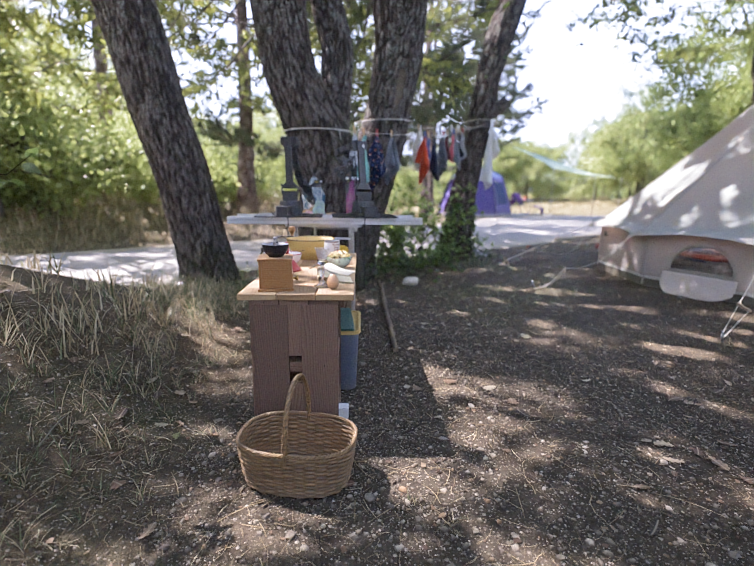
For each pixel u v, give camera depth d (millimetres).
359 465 1363
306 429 1387
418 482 1282
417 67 4236
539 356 2284
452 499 1217
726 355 2363
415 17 4108
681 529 1118
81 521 1064
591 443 1501
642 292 3901
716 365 2221
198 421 1589
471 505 1195
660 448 1477
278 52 3287
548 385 1960
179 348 2047
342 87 3697
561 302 3488
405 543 1061
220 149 10191
